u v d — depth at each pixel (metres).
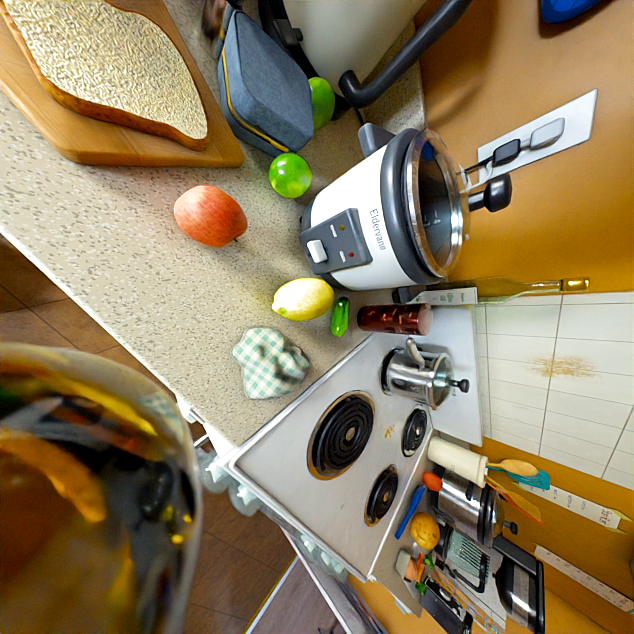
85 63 0.130
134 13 0.145
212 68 0.207
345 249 0.222
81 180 0.150
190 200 0.150
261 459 0.268
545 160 0.297
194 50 0.195
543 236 0.343
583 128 0.262
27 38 0.115
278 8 0.228
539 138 0.274
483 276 0.433
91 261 0.155
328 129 0.325
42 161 0.138
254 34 0.182
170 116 0.161
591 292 0.346
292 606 1.563
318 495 0.348
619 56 0.226
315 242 0.228
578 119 0.260
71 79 0.126
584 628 0.990
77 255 0.150
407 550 0.651
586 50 0.235
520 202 0.337
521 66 0.266
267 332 0.244
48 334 0.708
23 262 0.667
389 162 0.170
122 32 0.141
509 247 0.379
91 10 0.131
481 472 0.631
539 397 0.504
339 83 0.271
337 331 0.327
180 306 0.196
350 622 1.006
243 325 0.241
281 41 0.219
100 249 0.158
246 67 0.179
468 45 0.282
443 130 0.344
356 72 0.264
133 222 0.170
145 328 0.179
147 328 0.180
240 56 0.175
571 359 0.415
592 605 0.924
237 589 1.241
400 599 0.627
